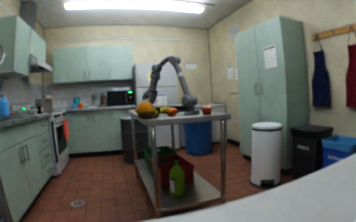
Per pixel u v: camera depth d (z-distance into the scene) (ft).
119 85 14.000
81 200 6.286
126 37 14.005
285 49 7.214
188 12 12.473
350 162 0.810
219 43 14.516
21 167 4.916
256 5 10.193
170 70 12.651
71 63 11.925
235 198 6.286
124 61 13.010
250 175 8.120
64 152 9.623
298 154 6.829
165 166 7.060
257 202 0.617
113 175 8.856
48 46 12.269
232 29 12.718
